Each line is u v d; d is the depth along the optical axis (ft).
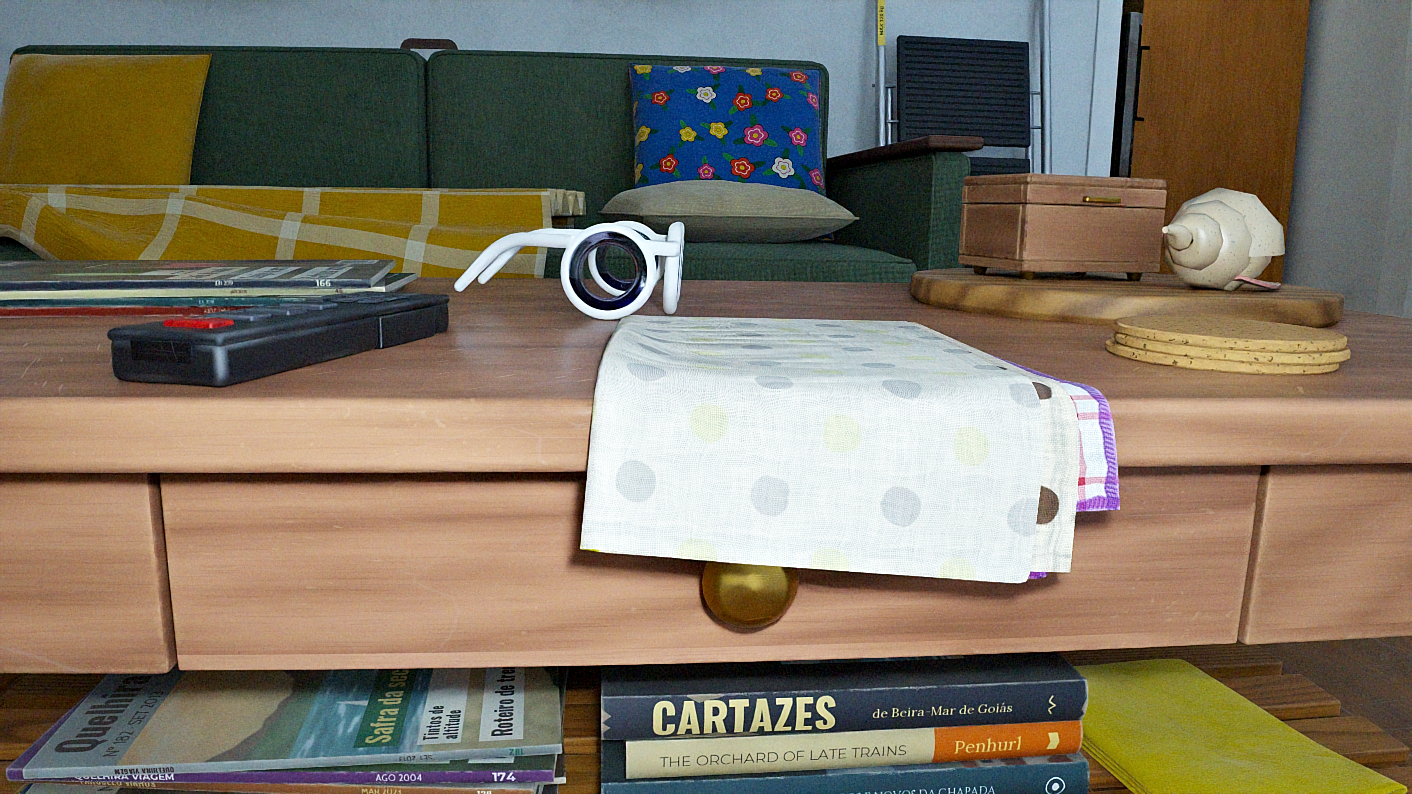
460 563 1.167
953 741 1.695
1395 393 1.121
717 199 5.365
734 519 0.959
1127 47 17.149
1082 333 1.651
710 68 6.734
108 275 1.740
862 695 1.658
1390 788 1.683
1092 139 8.092
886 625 1.236
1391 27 9.243
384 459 0.973
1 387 0.989
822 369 1.112
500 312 1.793
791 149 6.554
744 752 1.652
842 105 7.881
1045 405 1.020
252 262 2.180
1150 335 1.332
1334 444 1.075
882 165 5.997
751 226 5.429
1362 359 1.410
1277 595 1.290
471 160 6.925
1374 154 9.518
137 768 1.549
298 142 6.784
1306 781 1.721
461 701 1.801
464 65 6.811
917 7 7.793
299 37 7.381
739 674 1.708
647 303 2.017
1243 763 1.796
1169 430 1.051
